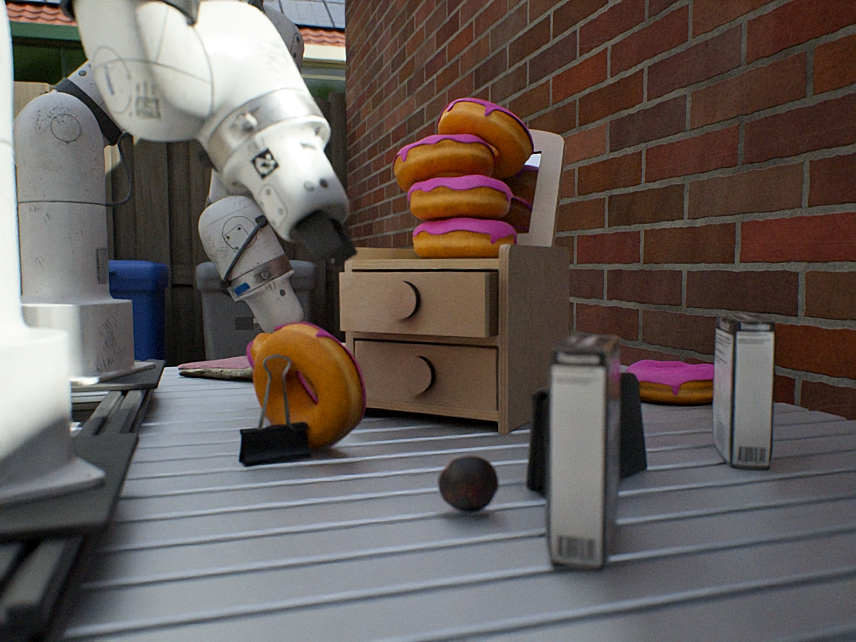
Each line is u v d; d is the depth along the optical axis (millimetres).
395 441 619
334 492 478
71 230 715
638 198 1166
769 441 521
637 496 467
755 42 910
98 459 423
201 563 365
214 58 436
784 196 871
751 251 927
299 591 333
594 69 1286
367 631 296
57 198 707
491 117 719
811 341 838
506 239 693
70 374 704
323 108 3550
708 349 1012
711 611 312
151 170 3325
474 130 727
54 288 713
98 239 739
